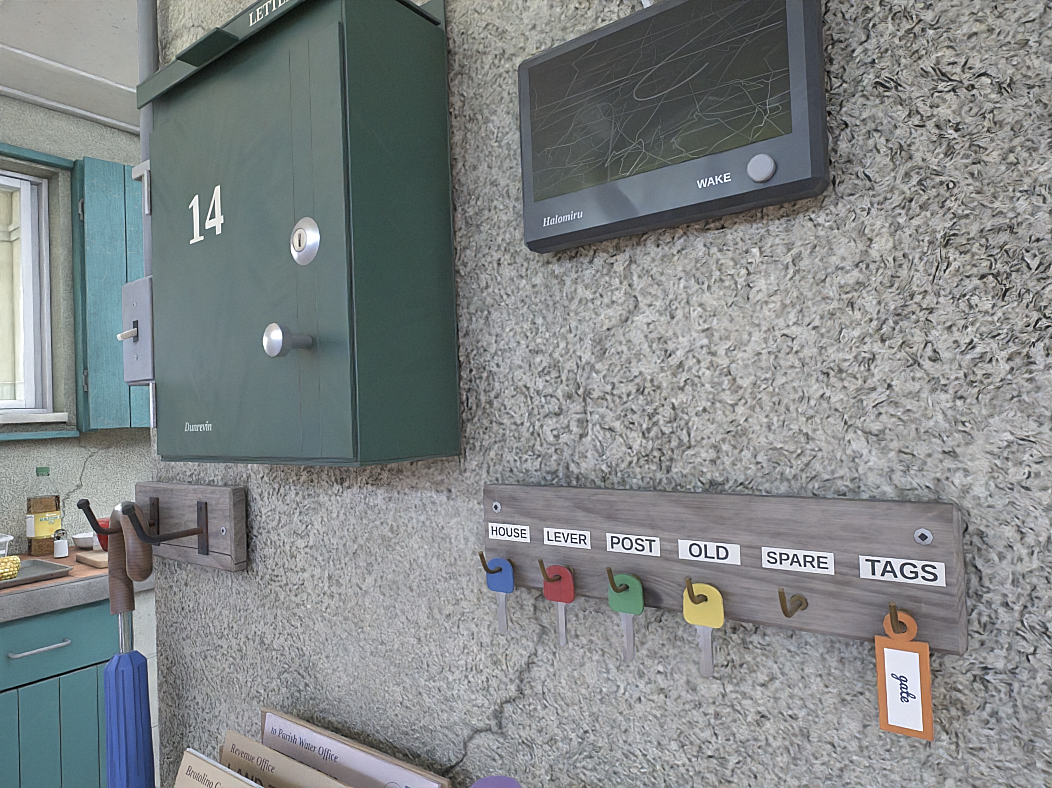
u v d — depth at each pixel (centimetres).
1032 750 30.7
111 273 225.8
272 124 48.2
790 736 37.1
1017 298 31.0
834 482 35.7
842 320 35.4
